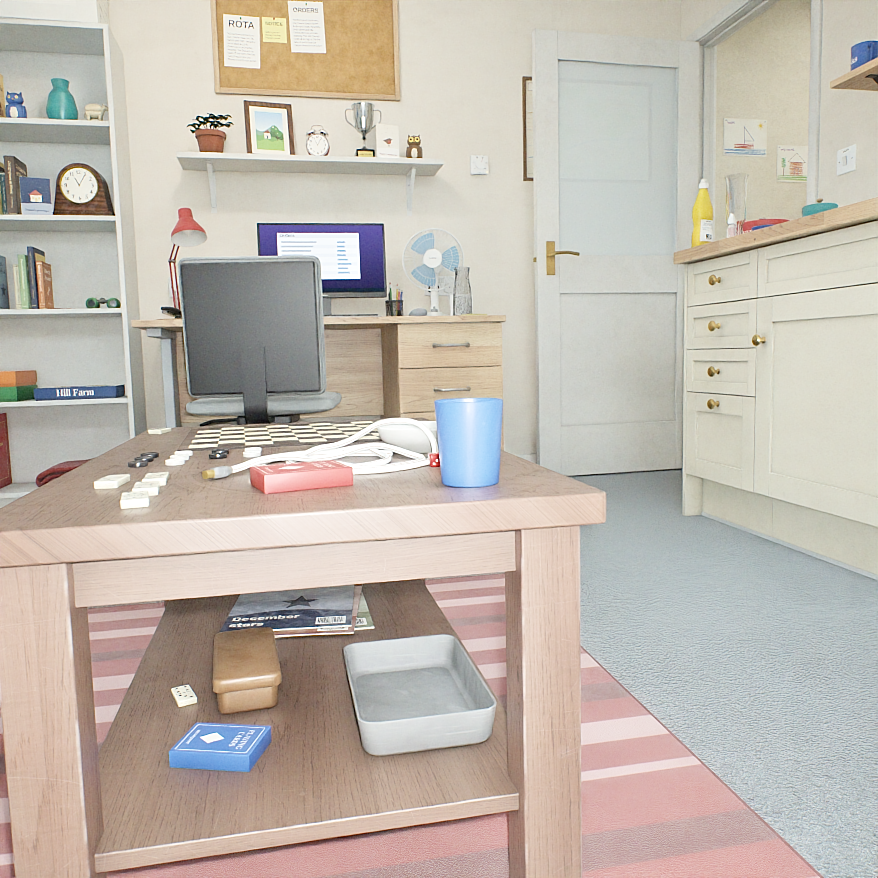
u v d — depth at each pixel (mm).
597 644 1517
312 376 2355
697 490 2664
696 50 3499
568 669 743
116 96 2980
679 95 3499
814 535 2108
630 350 3576
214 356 2324
